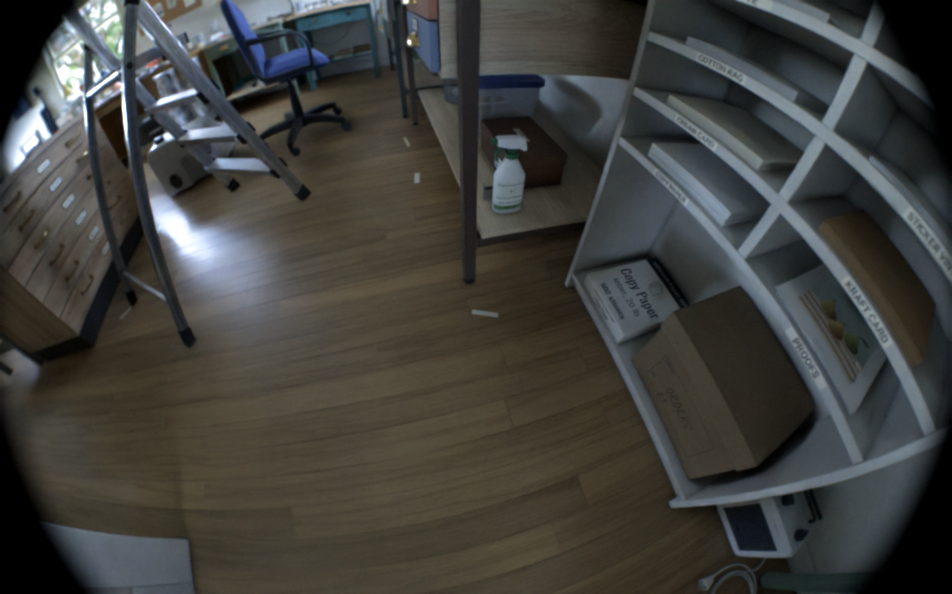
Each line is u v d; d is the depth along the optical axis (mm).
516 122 1053
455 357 865
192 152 1051
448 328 920
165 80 1147
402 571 529
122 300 940
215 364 808
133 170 523
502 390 808
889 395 215
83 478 462
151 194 1485
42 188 479
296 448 687
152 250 647
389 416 758
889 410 202
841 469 206
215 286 999
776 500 400
